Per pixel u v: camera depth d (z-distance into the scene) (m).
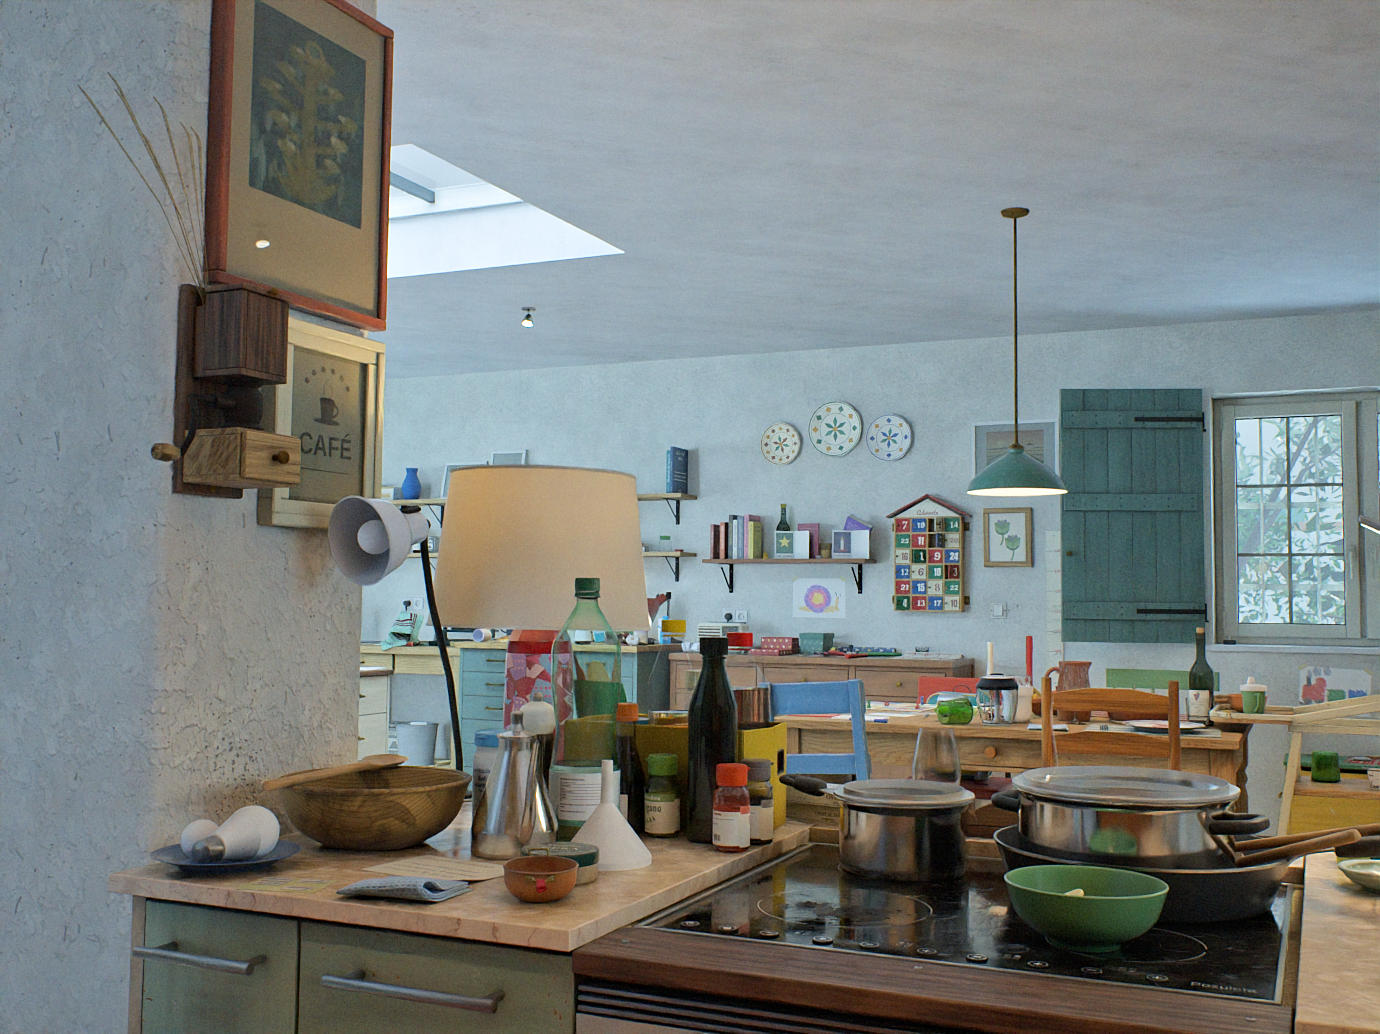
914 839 1.567
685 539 7.712
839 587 7.322
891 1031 1.131
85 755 1.641
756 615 7.508
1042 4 3.133
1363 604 6.444
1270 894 1.405
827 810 1.862
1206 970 1.202
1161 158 4.208
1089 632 6.534
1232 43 3.340
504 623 1.915
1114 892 1.340
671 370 7.815
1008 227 4.998
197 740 1.654
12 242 1.748
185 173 1.654
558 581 1.930
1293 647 6.378
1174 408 6.573
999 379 7.040
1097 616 6.524
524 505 1.945
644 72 3.561
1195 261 5.467
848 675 6.802
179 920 1.449
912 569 7.094
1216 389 6.606
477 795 1.741
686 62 3.492
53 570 1.682
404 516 1.781
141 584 1.622
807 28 3.277
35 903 1.660
